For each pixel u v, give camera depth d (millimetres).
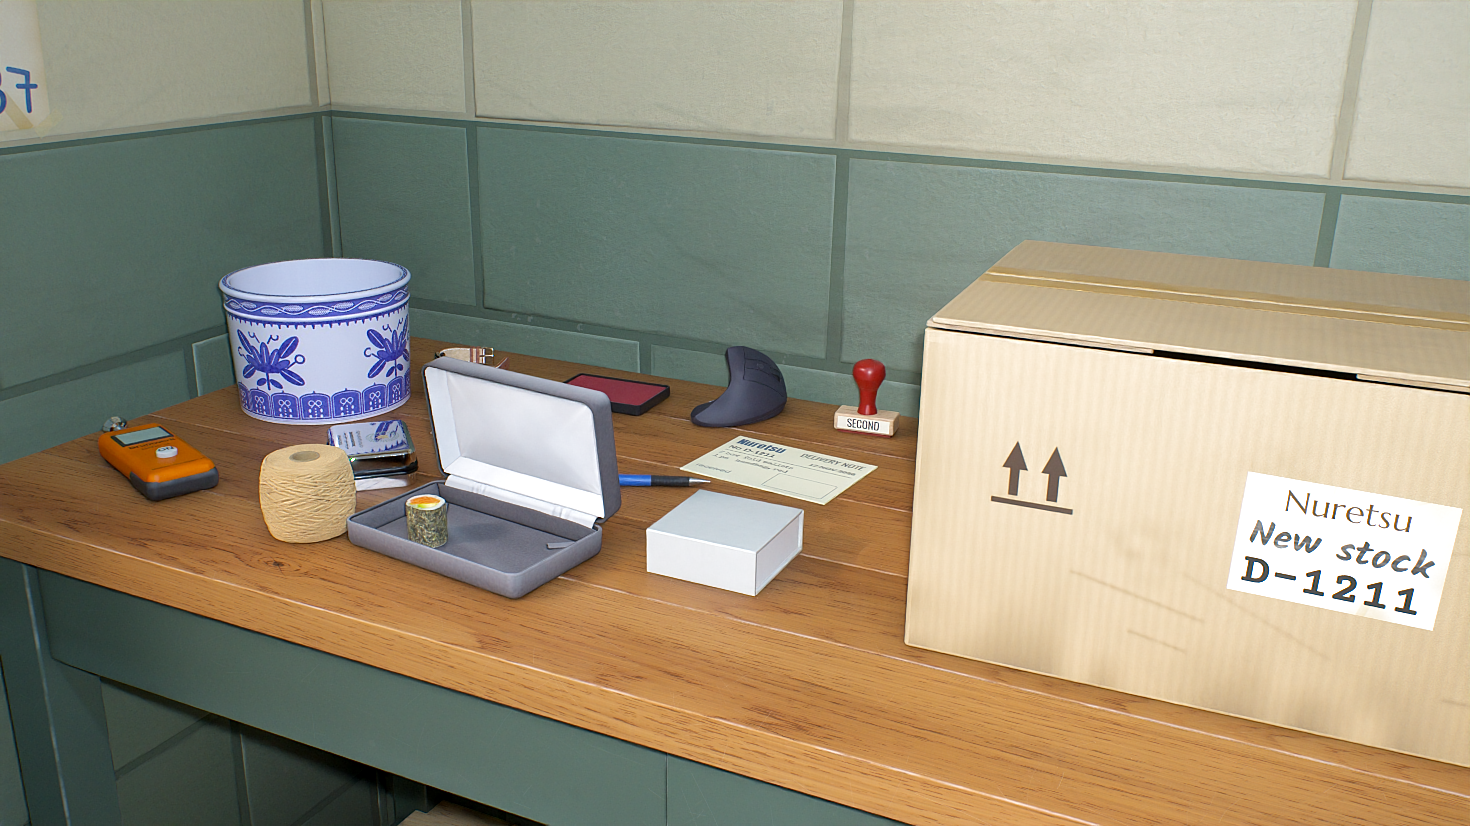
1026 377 776
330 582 937
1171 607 781
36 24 1175
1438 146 1052
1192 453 749
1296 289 879
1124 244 1183
